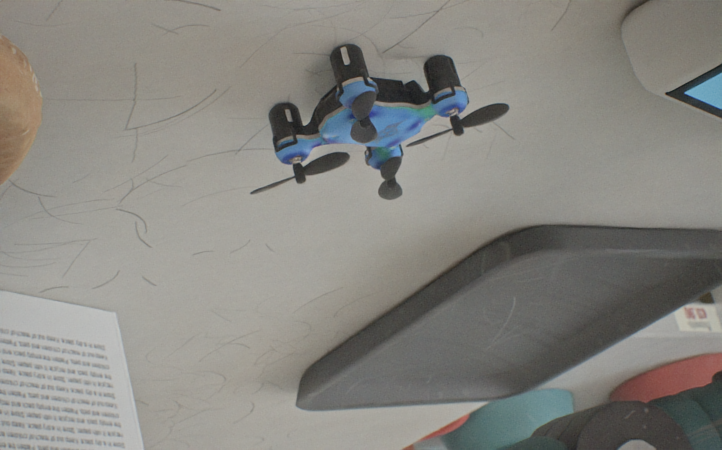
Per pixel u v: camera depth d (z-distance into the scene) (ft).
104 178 1.454
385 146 1.416
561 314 2.188
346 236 1.747
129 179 1.469
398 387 2.300
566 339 2.317
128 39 1.231
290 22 1.270
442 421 2.671
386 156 1.433
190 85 1.327
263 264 1.764
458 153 1.607
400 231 1.775
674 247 1.958
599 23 1.411
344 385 2.236
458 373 2.344
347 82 1.302
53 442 1.604
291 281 1.838
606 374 5.439
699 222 2.013
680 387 5.490
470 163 1.640
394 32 1.330
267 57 1.315
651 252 1.929
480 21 1.350
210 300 1.830
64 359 1.673
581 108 1.579
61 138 1.358
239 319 1.918
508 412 5.337
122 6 1.184
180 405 2.196
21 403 1.589
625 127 1.654
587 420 0.610
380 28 1.317
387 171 1.413
